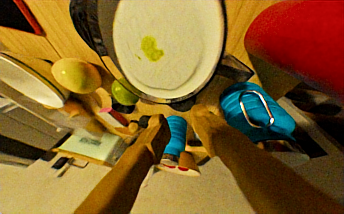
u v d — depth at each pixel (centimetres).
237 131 5.0
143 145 6.1
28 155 45.9
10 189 44.6
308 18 5.1
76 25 12.3
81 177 51.3
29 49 18.9
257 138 9.8
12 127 40.1
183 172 52.0
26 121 44.0
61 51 17.8
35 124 47.1
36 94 22.8
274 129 9.5
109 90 23.6
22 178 48.3
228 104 14.8
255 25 9.5
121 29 5.4
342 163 31.7
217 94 18.4
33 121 46.3
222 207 47.0
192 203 47.4
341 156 32.2
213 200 48.8
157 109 25.6
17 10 12.9
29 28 14.6
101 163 38.0
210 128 5.8
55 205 42.6
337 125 47.2
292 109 50.2
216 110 21.7
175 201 47.5
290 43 5.9
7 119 38.5
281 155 8.1
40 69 17.0
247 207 47.6
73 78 14.6
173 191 50.3
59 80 14.4
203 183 54.0
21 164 44.1
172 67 6.5
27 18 13.6
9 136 39.5
